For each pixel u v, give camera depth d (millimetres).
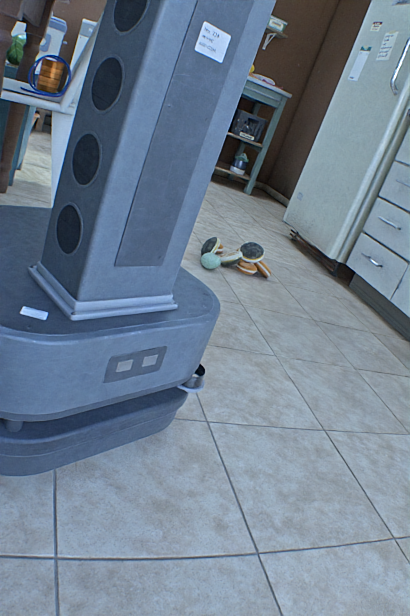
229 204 3011
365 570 666
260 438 892
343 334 1590
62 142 1136
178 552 591
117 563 543
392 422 1140
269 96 3282
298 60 3772
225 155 4059
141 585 527
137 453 736
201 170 559
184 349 657
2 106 1581
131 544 577
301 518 730
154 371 631
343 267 2572
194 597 536
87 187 500
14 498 570
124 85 443
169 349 630
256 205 3380
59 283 556
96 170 485
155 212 541
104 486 649
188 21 426
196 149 531
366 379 1321
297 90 3913
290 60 3755
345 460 921
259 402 1008
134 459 721
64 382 516
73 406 549
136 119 453
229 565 599
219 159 4063
